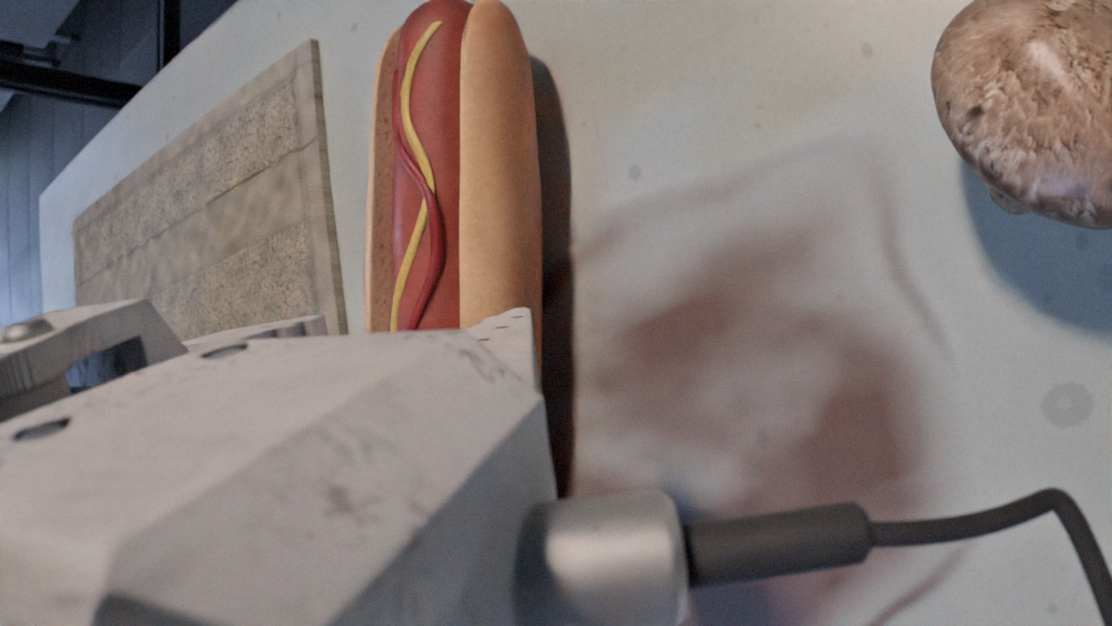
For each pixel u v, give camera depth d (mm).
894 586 139
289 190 238
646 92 170
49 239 383
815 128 148
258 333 116
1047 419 123
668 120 167
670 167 167
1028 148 98
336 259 228
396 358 52
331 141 232
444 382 52
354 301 225
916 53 136
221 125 264
